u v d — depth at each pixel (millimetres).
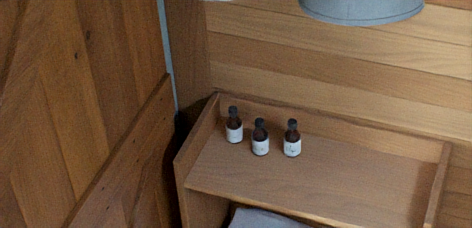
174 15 1831
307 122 1909
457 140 1798
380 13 1429
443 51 1646
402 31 1649
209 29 1840
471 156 1815
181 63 1930
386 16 1434
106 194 1606
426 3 1584
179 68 1944
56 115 1374
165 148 1865
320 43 1750
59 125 1392
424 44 1651
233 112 1862
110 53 1520
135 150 1698
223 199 2190
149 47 1687
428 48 1655
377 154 1881
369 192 1794
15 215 1316
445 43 1631
